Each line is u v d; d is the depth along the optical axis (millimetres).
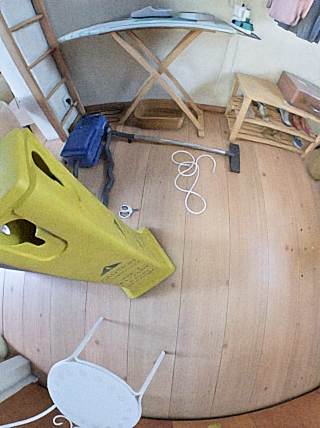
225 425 469
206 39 742
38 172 109
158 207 1072
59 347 752
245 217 1055
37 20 393
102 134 1158
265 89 869
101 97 1272
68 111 1109
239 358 758
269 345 774
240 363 745
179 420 581
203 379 716
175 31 705
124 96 1282
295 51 625
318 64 630
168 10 458
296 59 681
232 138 1224
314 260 950
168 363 761
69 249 189
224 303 885
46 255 170
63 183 178
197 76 1060
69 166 1183
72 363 403
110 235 253
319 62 611
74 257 212
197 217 1053
